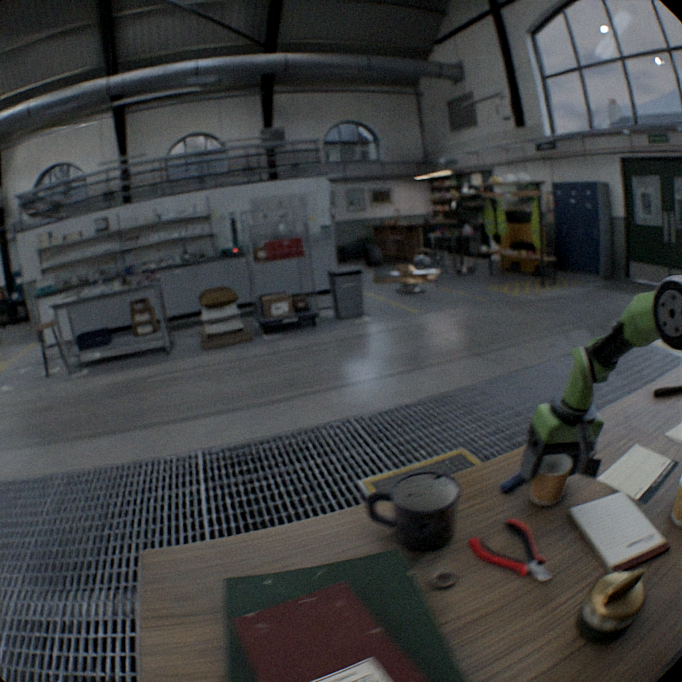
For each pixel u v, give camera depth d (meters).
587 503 0.500
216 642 0.370
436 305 5.579
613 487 0.522
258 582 0.436
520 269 6.969
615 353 0.390
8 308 9.298
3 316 9.114
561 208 7.017
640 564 0.361
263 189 6.953
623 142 5.436
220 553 0.526
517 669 0.287
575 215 6.711
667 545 0.363
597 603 0.290
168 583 0.463
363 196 11.761
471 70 8.713
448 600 0.407
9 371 4.748
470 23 7.944
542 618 0.343
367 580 0.428
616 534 0.421
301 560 0.507
